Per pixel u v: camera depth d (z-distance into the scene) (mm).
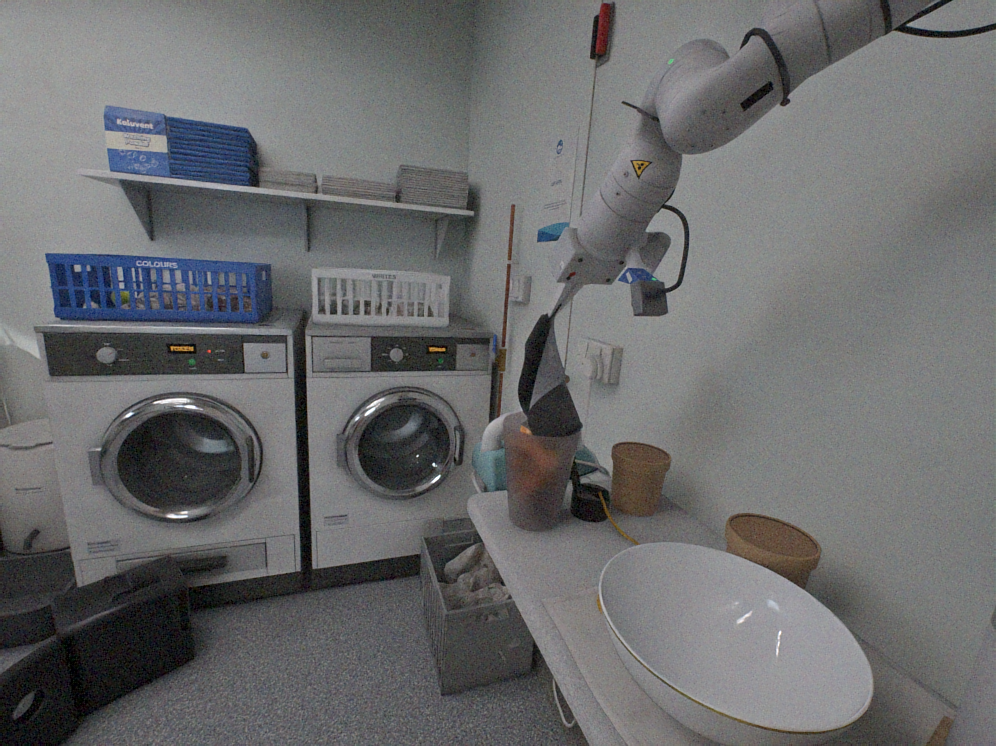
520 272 1600
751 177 710
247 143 1691
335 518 1714
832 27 341
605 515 757
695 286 823
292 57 1886
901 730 427
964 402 472
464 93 2132
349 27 1926
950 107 480
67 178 1746
